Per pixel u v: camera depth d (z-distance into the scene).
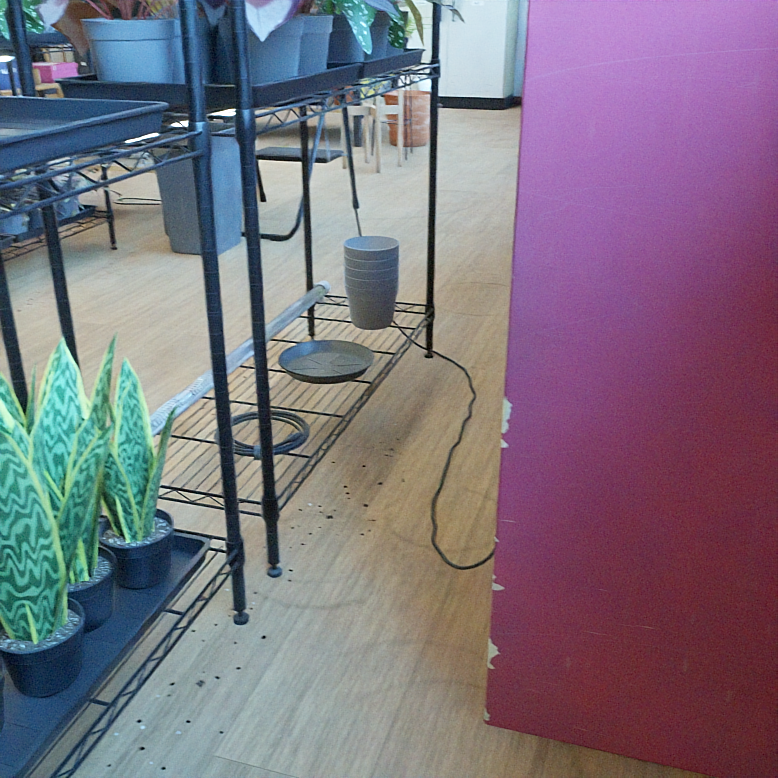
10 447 0.752
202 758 1.011
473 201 3.717
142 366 2.073
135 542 1.068
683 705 0.958
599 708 0.994
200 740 1.035
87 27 1.139
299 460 1.656
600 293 0.804
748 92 0.703
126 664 1.152
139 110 0.855
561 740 1.029
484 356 2.129
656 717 0.975
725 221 0.747
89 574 1.010
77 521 0.890
